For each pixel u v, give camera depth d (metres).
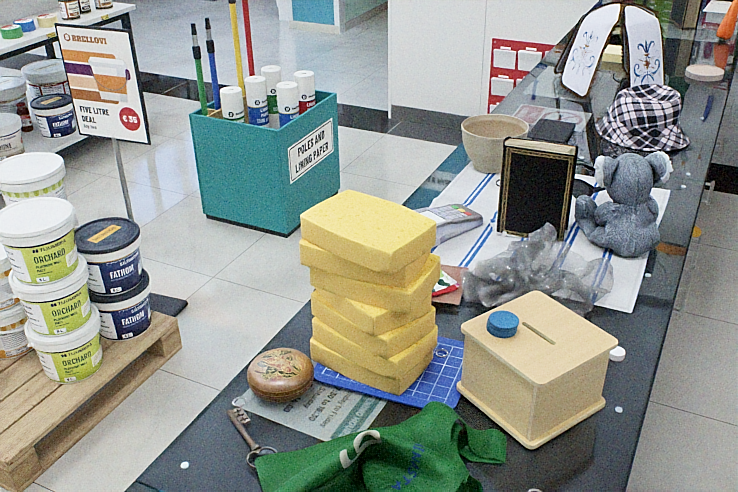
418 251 1.080
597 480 1.039
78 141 4.388
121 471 2.407
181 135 4.784
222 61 6.101
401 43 4.679
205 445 1.109
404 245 1.047
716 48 2.731
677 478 2.341
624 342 1.296
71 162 4.460
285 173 3.483
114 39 2.531
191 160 4.453
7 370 2.621
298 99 3.709
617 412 1.152
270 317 3.101
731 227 3.660
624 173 1.465
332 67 5.914
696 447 2.449
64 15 4.185
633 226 1.479
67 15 4.182
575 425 1.130
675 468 2.375
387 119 4.953
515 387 1.063
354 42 6.495
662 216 1.651
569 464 1.065
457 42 4.512
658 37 2.220
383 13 7.327
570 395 1.085
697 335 2.947
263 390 1.144
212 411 1.170
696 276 3.301
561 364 1.044
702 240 3.561
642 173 1.456
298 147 3.537
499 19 4.333
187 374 2.805
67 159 4.498
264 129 3.384
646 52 2.203
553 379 1.019
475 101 4.638
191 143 4.671
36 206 2.375
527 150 1.485
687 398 2.645
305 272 3.387
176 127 4.902
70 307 2.419
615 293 1.403
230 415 1.136
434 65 4.649
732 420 2.550
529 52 4.306
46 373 2.558
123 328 2.716
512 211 1.563
